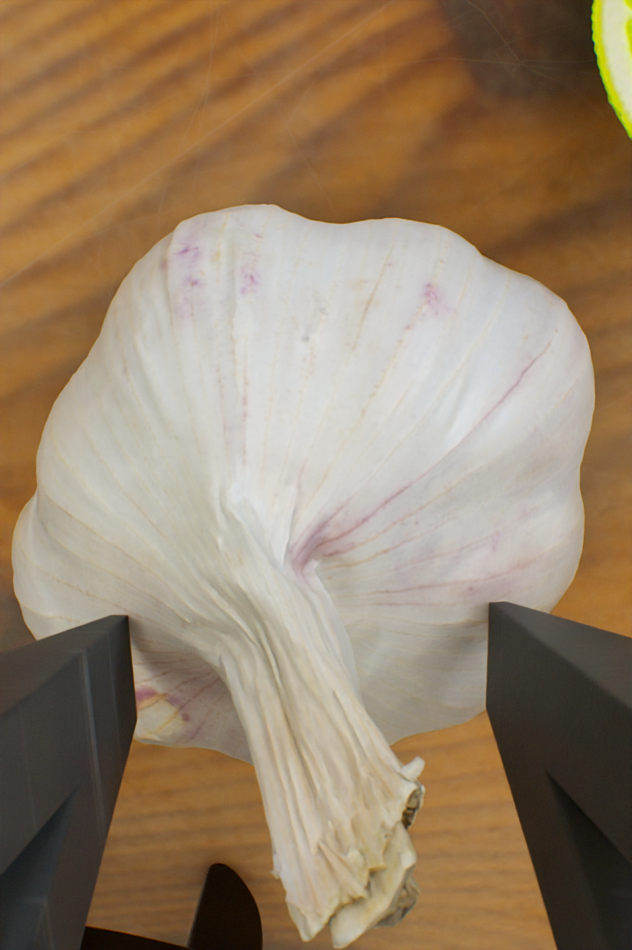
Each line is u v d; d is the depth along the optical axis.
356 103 0.118
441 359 0.095
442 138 0.120
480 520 0.098
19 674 0.080
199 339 0.095
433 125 0.119
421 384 0.094
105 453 0.100
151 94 0.118
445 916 0.190
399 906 0.077
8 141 0.121
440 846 0.180
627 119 0.096
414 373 0.094
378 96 0.118
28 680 0.078
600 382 0.135
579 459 0.107
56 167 0.122
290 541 0.093
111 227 0.126
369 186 0.123
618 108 0.097
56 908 0.079
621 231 0.125
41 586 0.113
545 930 0.192
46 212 0.125
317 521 0.093
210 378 0.093
